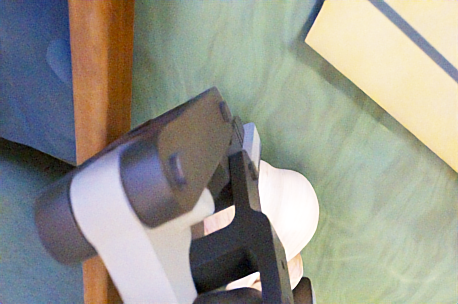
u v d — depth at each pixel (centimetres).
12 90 50.5
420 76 15.2
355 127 17.3
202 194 8.2
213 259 11.4
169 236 8.0
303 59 16.2
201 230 13.2
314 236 20.8
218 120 10.8
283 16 15.5
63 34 44.9
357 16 14.5
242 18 15.9
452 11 13.9
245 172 12.2
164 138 7.1
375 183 18.5
